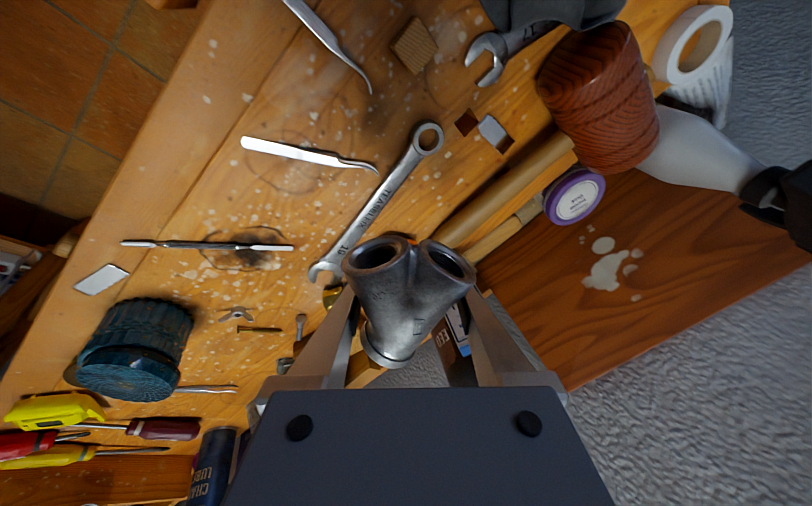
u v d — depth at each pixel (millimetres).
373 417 74
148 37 777
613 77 212
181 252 289
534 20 220
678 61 295
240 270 321
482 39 230
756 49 414
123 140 910
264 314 377
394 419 74
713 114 328
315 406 77
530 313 422
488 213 319
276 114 232
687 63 293
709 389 300
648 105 239
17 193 928
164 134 222
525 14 215
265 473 63
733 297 311
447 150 293
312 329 424
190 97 211
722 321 316
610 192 404
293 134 245
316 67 219
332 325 136
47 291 1019
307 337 424
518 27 223
